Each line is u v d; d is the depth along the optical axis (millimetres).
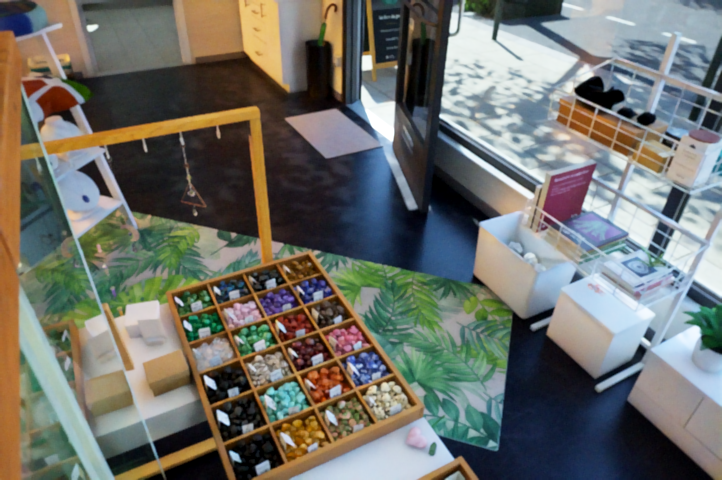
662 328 2163
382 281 2740
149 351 1298
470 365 2295
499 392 2180
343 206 3330
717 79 1911
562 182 2153
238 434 1089
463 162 3378
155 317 1329
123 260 2824
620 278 1960
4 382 207
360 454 1087
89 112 4447
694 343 2014
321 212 3266
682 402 1925
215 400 1158
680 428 1961
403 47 3493
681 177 1621
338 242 3015
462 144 3405
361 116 4507
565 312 2311
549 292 2492
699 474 1899
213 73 5323
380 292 2669
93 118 4347
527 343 2413
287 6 4479
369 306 2583
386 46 5165
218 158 3816
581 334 2257
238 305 1384
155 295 2606
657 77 1887
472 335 2442
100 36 6348
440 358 2323
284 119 4410
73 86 2511
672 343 2012
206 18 5376
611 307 2203
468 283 2744
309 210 3281
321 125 4327
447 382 2216
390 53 5210
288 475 1028
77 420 383
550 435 2022
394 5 5065
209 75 5272
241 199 3366
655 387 2019
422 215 3269
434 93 2816
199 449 1892
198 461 1896
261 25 4943
